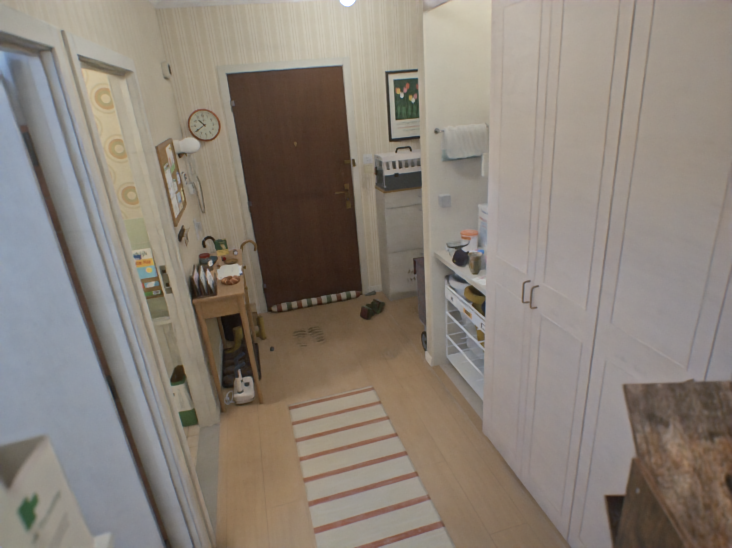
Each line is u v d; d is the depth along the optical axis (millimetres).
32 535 489
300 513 2236
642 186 1283
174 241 2456
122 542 1683
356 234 4355
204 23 3444
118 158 2586
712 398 790
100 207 1346
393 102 4004
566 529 1960
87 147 1309
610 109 1346
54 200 1308
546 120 1636
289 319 4200
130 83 2148
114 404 1535
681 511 732
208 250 4047
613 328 1485
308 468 2497
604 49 1328
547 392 1929
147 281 2778
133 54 2258
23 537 368
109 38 1827
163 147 2613
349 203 4225
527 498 2211
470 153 2695
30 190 1229
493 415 2475
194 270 2805
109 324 1468
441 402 2936
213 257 3296
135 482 1628
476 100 2712
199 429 2874
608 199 1415
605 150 1393
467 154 2687
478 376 2994
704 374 1192
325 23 3657
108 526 1639
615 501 911
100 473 1564
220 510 2288
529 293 1935
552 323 1807
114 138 2546
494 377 2387
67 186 1290
